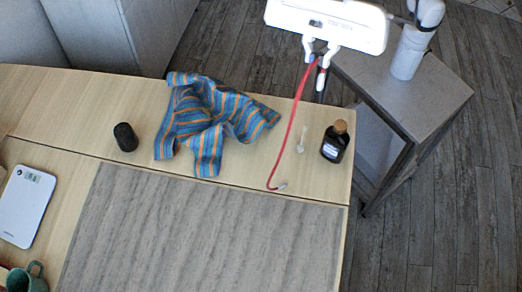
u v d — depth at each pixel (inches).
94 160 36.80
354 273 59.07
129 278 30.57
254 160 37.00
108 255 31.57
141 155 37.17
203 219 33.67
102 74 43.00
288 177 36.07
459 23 93.18
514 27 94.99
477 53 87.01
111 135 38.40
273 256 31.96
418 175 68.45
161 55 70.83
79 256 31.34
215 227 33.29
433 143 56.93
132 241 32.38
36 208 33.03
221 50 84.62
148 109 40.16
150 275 30.81
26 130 38.75
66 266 30.74
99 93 41.43
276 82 79.69
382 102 44.23
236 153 37.39
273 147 37.77
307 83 79.65
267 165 36.72
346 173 36.30
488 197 65.70
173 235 32.81
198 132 37.72
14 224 31.97
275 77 80.42
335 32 21.35
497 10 98.55
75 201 34.36
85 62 64.04
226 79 80.07
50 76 43.12
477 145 72.04
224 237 32.82
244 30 88.19
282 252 32.14
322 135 38.55
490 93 79.83
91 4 50.81
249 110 36.46
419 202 65.55
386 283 57.96
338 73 48.11
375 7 19.36
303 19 22.01
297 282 30.74
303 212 34.09
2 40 45.07
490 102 78.34
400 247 61.20
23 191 33.93
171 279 30.70
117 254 31.67
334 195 35.10
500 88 80.88
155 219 33.56
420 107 43.97
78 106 40.48
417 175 68.45
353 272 59.17
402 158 46.23
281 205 34.44
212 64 82.35
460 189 66.76
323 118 39.65
